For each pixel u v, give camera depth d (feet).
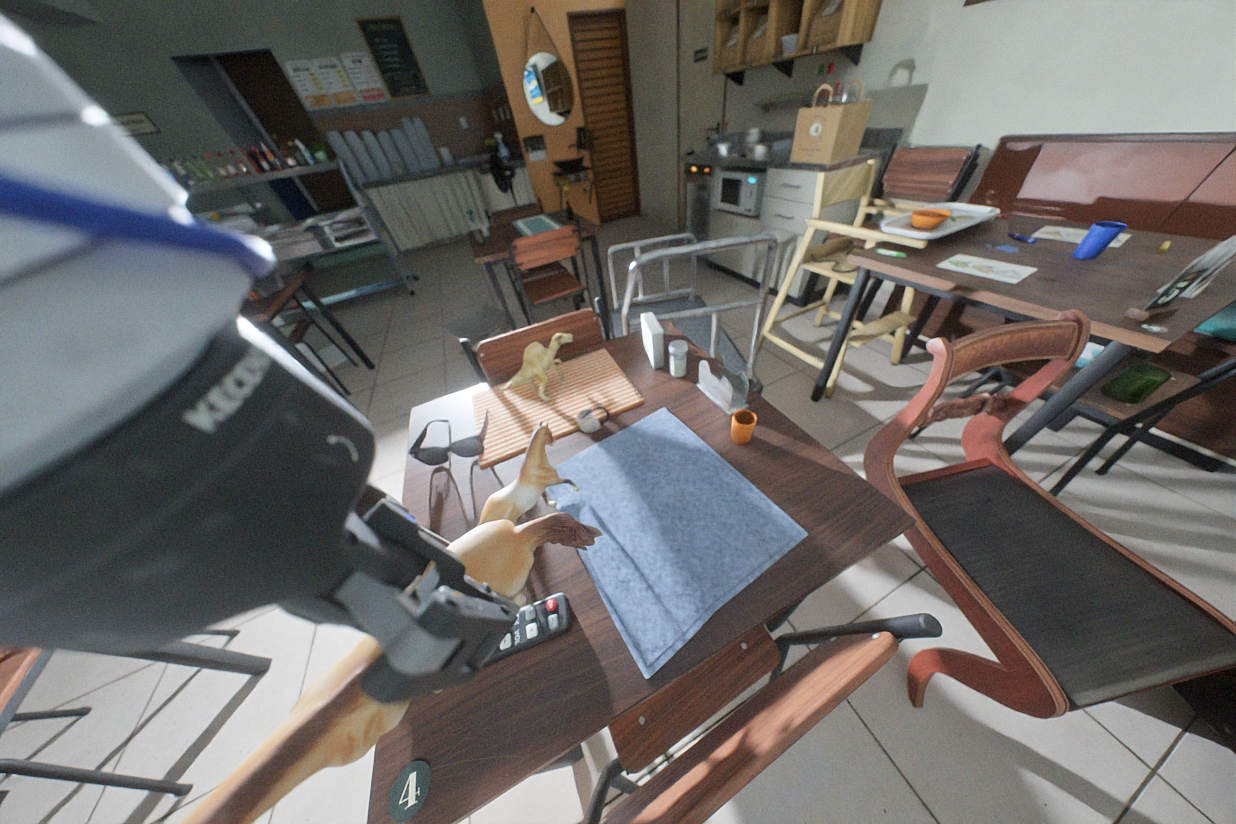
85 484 0.172
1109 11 4.071
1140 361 3.478
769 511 1.720
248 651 3.811
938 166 5.678
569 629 1.445
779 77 7.970
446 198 16.347
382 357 8.798
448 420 2.587
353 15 13.061
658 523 1.745
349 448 0.306
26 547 0.164
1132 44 4.020
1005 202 5.294
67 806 3.022
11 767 2.266
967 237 4.016
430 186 15.800
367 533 0.344
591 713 1.233
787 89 7.907
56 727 3.487
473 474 2.170
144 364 0.168
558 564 1.662
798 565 1.524
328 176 17.862
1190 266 2.600
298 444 0.261
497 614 0.407
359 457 0.314
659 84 11.884
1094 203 4.560
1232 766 2.420
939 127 5.806
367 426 0.350
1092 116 4.440
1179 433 4.041
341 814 2.779
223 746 3.204
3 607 0.171
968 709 2.789
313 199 18.142
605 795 1.539
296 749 0.405
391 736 1.253
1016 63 4.829
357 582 0.314
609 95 13.583
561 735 1.199
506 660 1.388
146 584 0.203
